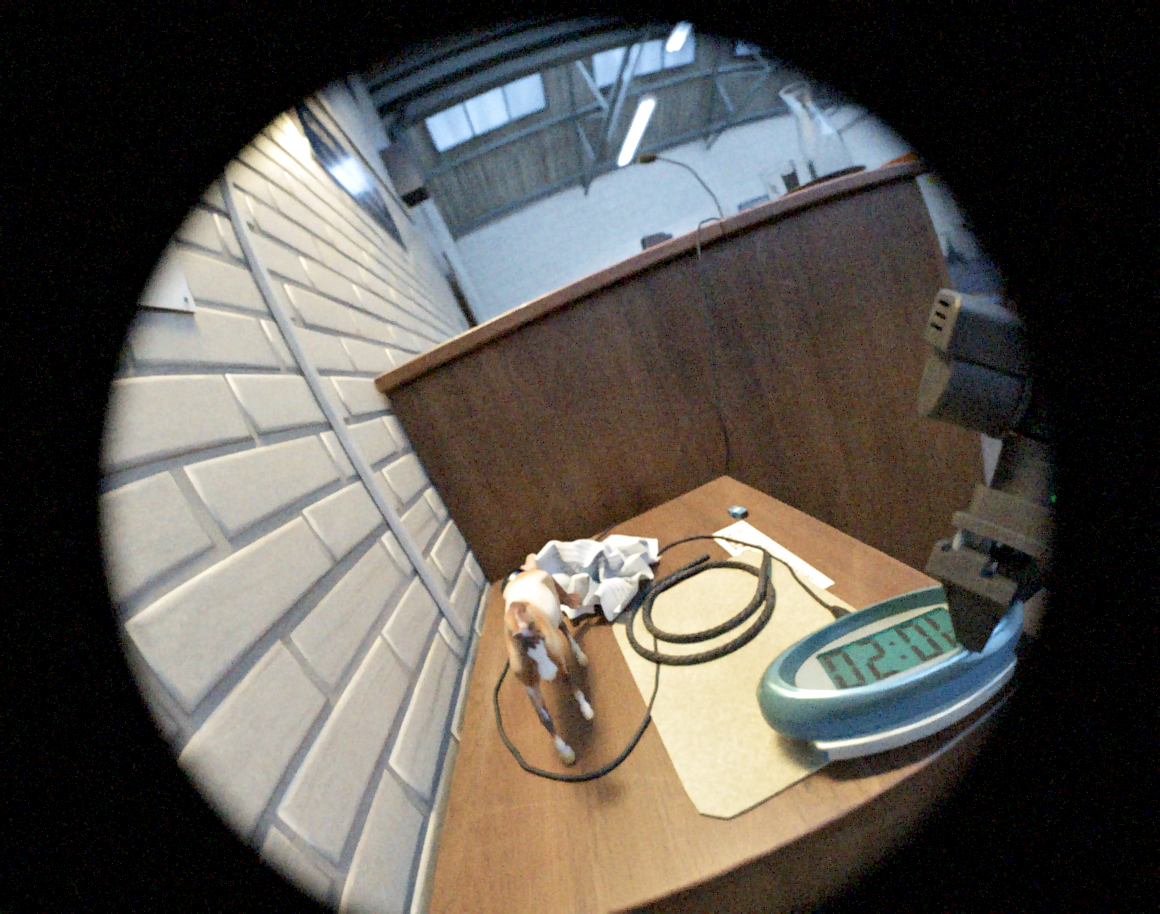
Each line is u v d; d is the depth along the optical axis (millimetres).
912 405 858
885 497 907
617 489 839
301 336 536
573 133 6463
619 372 782
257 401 392
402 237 1765
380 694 388
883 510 915
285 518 372
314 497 431
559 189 7532
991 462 1838
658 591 504
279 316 479
